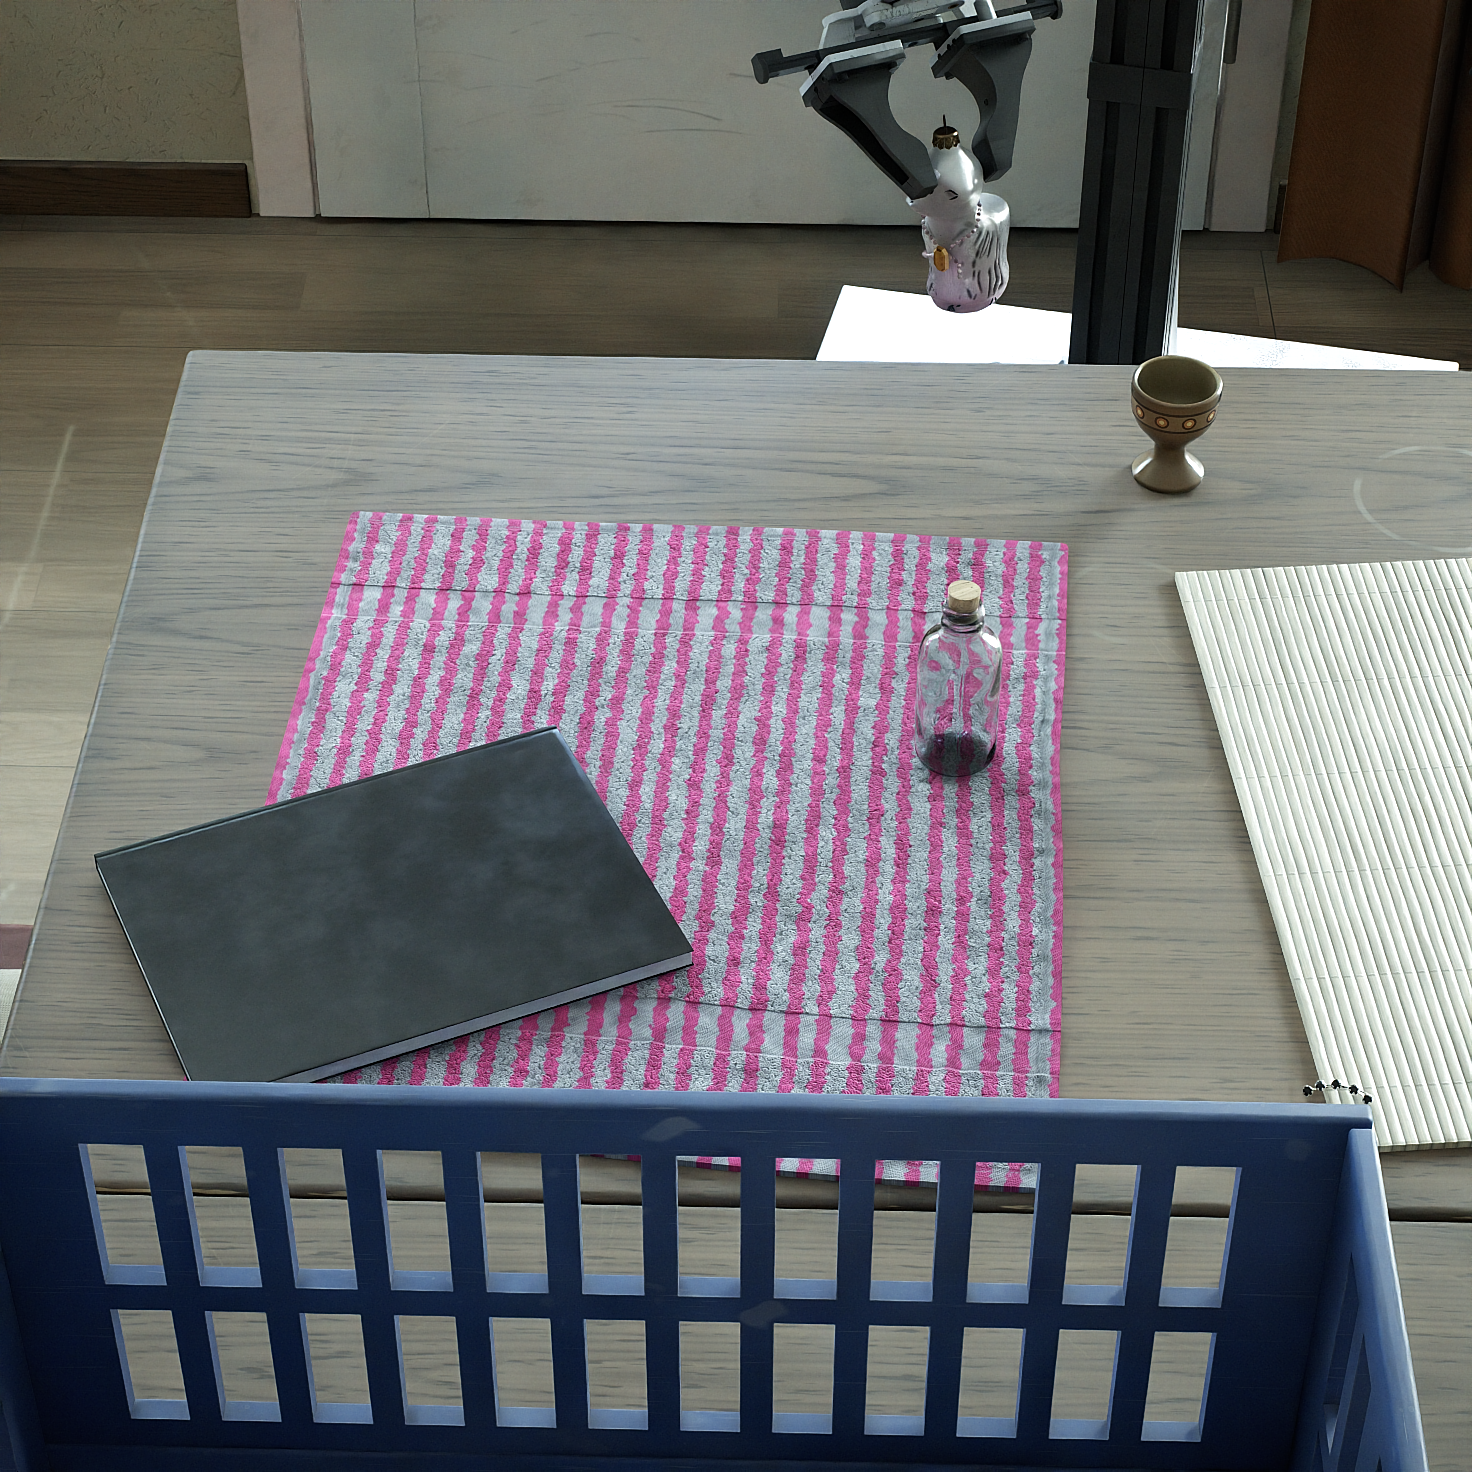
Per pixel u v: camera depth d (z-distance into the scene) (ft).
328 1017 4.736
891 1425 4.009
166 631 5.474
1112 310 6.900
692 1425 4.008
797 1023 4.777
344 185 10.898
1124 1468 4.038
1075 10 10.414
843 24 5.568
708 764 5.205
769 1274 3.808
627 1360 4.330
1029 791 5.159
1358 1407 3.575
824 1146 3.663
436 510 5.728
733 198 10.895
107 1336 3.912
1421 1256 4.467
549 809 5.074
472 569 5.581
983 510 5.732
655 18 10.469
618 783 5.171
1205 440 5.891
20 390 10.269
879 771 5.194
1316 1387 3.798
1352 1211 3.575
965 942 4.904
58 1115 3.660
